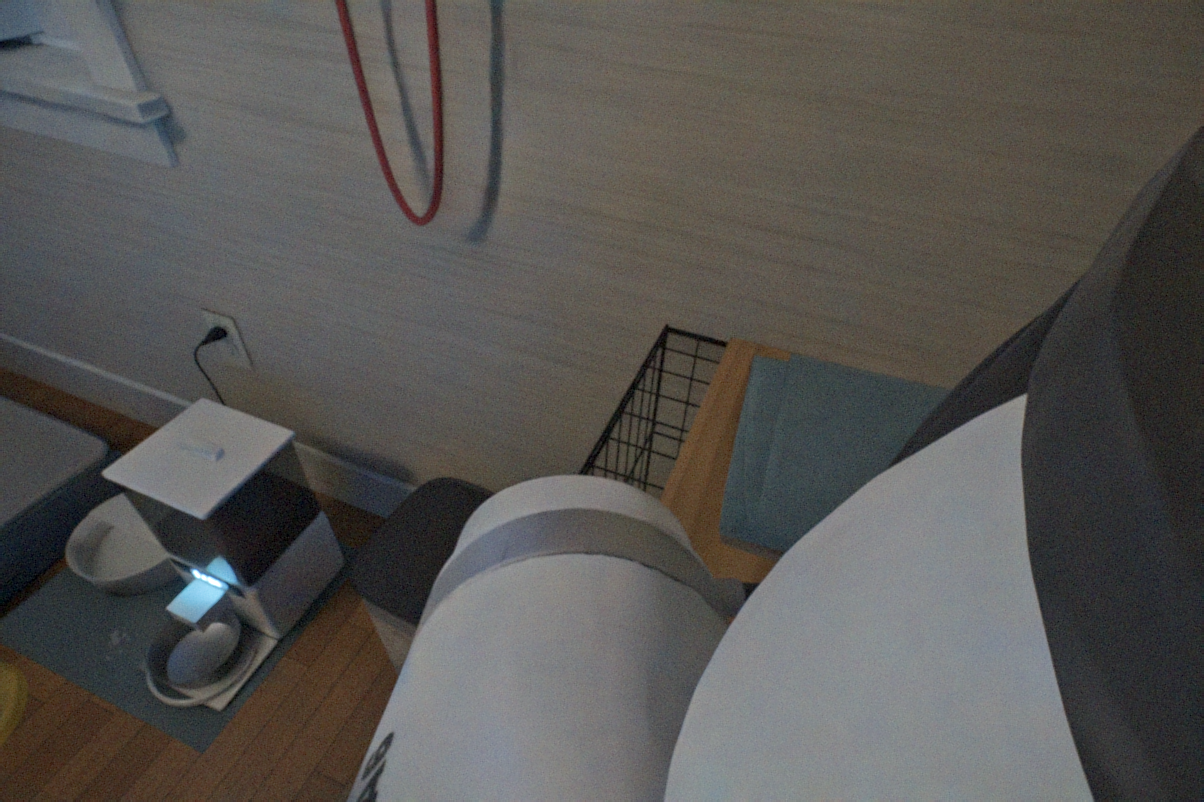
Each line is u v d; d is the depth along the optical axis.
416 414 1.045
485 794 0.076
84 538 1.168
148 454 0.918
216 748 0.965
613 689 0.090
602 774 0.076
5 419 1.257
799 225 0.606
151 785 0.927
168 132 0.858
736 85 0.550
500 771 0.078
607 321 0.769
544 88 0.618
